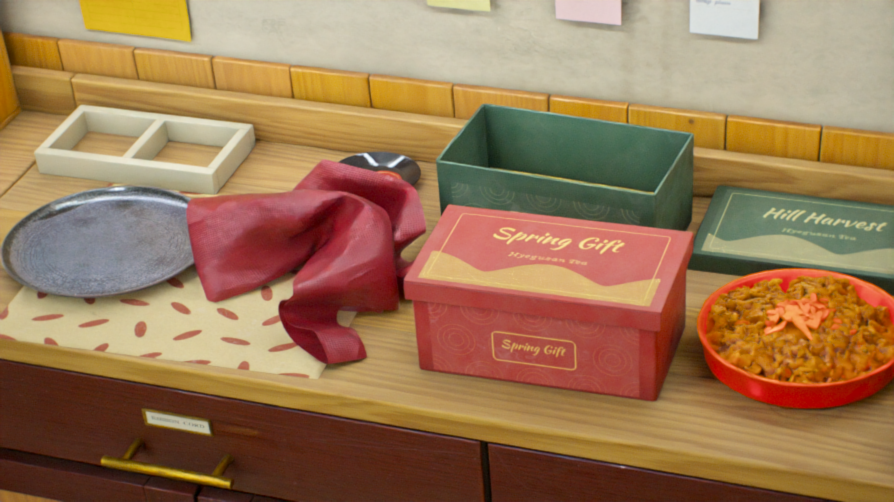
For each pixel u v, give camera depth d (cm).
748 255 193.3
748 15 192.1
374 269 188.4
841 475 169.1
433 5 203.4
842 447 172.1
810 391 174.2
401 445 184.6
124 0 218.1
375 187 196.6
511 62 207.2
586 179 204.6
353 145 217.4
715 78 200.3
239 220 194.2
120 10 219.2
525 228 182.7
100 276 199.2
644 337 173.7
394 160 214.7
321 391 183.1
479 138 204.0
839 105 197.7
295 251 197.7
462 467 183.9
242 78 219.2
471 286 175.5
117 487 203.3
